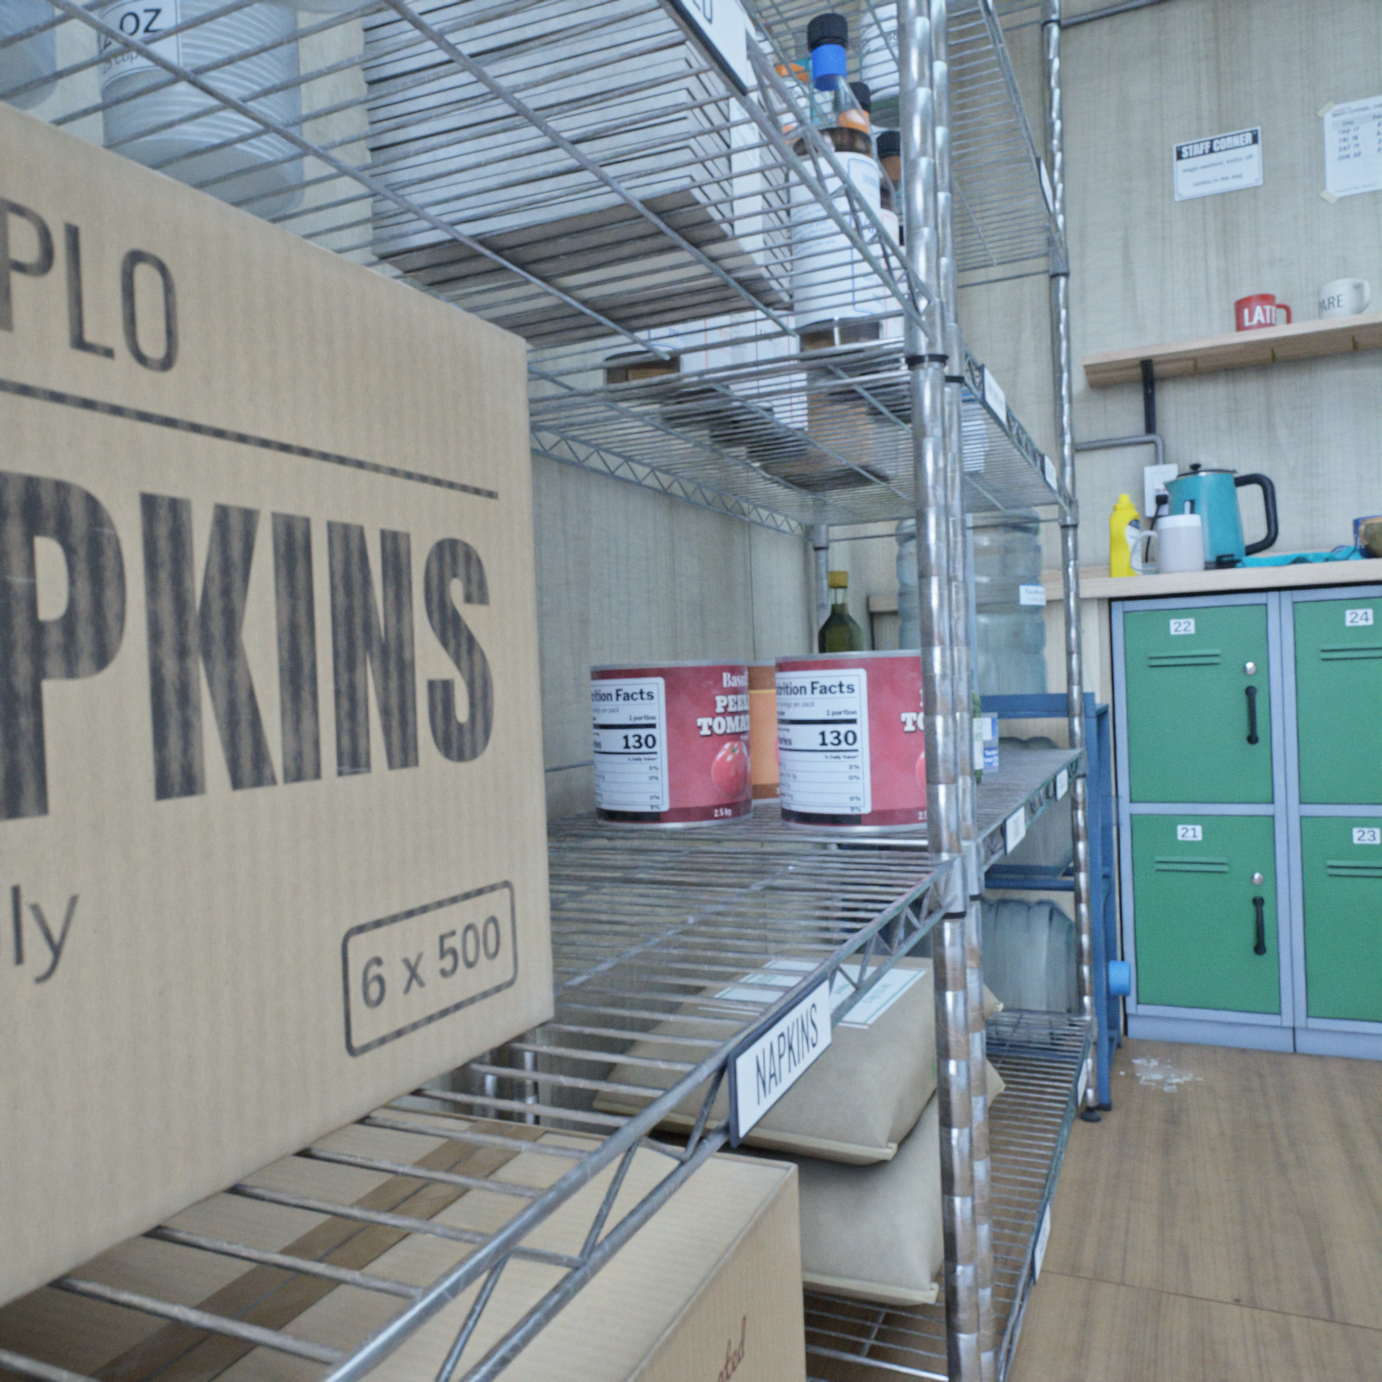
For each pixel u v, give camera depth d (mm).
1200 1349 1171
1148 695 2117
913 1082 1030
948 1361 806
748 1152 1050
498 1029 406
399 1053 358
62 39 668
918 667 930
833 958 518
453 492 391
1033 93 2672
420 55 653
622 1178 324
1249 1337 1189
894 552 2552
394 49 452
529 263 689
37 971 250
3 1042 243
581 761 1167
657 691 995
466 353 401
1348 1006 1994
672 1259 503
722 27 414
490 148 641
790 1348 569
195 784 290
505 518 419
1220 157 2507
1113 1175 1579
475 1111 968
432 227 628
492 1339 445
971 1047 853
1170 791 2106
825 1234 970
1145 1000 2134
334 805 335
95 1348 451
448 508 388
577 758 1202
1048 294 2670
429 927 373
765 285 748
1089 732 1804
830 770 930
